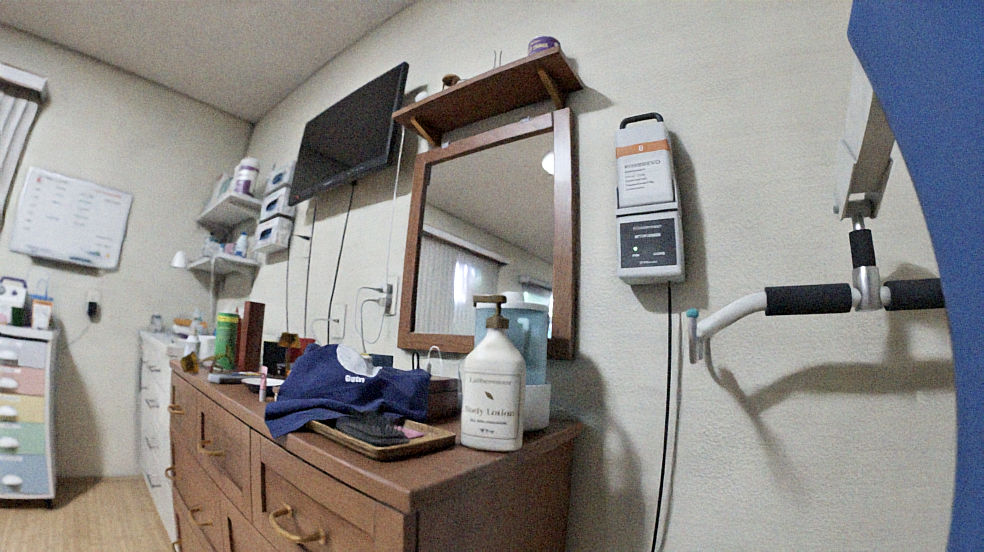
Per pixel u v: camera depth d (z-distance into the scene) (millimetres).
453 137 1050
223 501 600
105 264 1484
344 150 1186
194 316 1648
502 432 471
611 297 724
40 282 1173
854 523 396
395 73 1106
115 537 946
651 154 642
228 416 606
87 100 1317
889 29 170
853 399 446
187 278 1913
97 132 1399
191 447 760
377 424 460
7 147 941
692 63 685
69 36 1084
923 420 365
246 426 550
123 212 1567
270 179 1639
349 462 377
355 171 1118
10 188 1007
